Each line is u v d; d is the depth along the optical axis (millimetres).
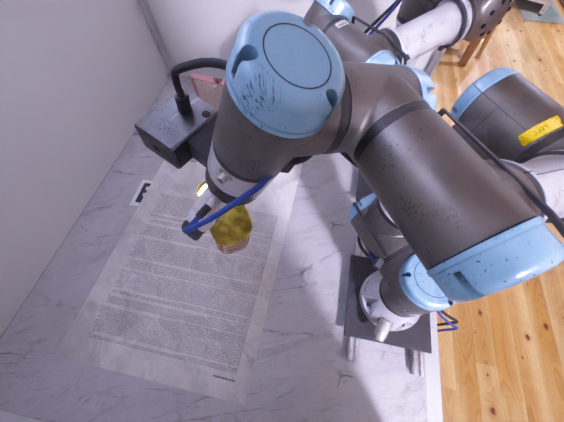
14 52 497
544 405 1245
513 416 1225
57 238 645
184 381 521
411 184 148
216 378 524
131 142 819
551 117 249
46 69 556
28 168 555
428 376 528
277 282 614
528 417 1223
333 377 525
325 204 713
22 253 572
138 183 746
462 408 1239
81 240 664
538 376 1300
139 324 571
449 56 2546
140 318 576
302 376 526
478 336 1385
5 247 538
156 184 743
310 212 702
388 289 452
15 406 503
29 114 539
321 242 661
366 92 163
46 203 604
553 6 2987
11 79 499
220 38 827
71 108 624
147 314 580
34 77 537
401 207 156
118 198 722
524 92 265
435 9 357
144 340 556
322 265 633
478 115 289
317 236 669
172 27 826
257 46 118
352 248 654
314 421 492
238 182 208
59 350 547
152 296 598
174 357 541
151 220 690
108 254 646
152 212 701
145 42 820
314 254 646
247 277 619
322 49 134
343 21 352
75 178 665
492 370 1312
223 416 495
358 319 551
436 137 148
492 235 123
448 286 140
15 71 503
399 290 410
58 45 571
